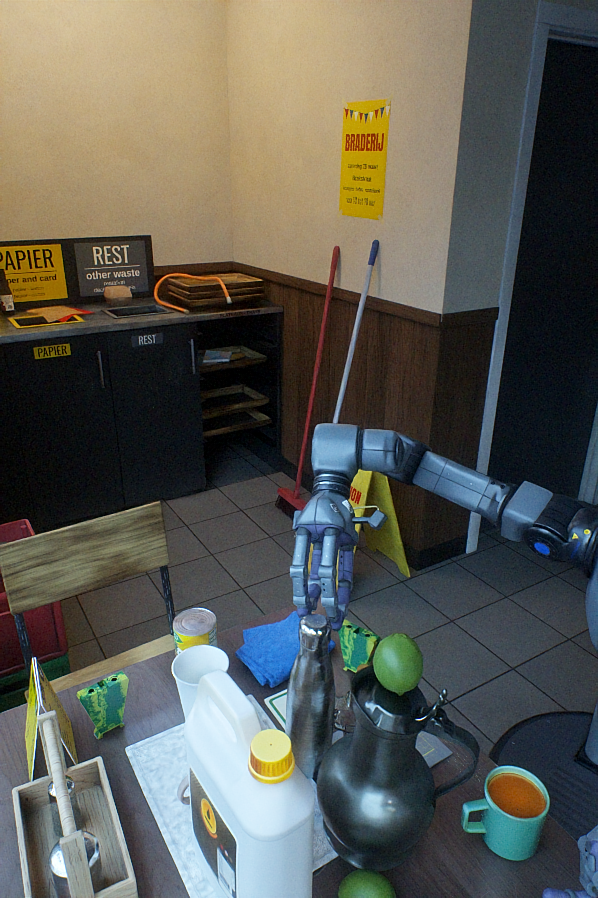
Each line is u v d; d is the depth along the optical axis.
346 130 2.575
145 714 1.066
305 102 2.775
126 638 2.361
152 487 3.263
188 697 0.991
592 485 3.314
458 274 2.303
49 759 0.800
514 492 1.306
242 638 1.241
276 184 3.111
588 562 1.206
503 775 0.875
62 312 3.053
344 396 2.981
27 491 2.933
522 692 2.129
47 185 3.049
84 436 2.983
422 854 0.850
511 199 2.310
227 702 0.700
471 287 2.359
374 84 2.385
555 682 2.172
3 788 0.936
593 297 2.876
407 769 0.794
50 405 2.851
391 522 2.615
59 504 3.035
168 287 3.360
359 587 2.661
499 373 2.585
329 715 0.912
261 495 3.412
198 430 3.287
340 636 1.140
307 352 3.182
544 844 0.864
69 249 3.183
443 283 2.291
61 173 3.062
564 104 2.387
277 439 3.601
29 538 1.413
